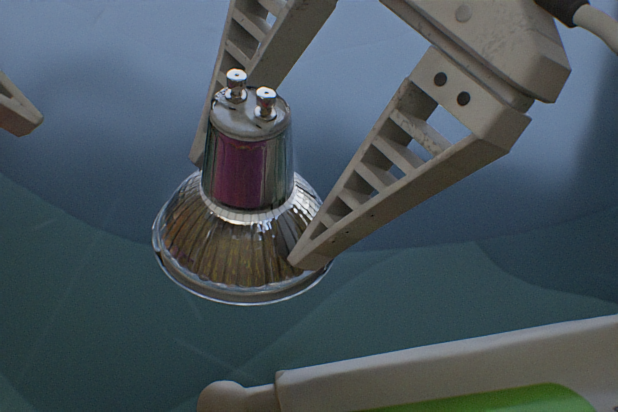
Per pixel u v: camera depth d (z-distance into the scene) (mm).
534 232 750
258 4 517
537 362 674
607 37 428
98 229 749
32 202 760
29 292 723
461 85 446
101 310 717
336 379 665
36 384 690
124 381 691
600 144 789
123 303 720
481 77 448
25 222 752
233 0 509
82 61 826
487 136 441
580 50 835
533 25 437
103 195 763
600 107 806
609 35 428
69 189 766
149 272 732
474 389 670
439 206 761
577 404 666
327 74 821
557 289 727
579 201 764
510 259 739
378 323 713
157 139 789
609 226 753
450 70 449
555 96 447
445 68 451
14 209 757
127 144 786
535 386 673
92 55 829
